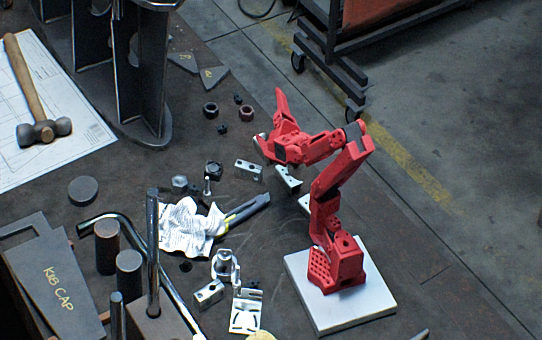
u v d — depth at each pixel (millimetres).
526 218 3160
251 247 1629
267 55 3744
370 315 1522
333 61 3755
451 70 3784
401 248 2994
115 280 1544
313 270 1552
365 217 3087
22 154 1754
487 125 3530
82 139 1802
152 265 1357
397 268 1623
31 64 1967
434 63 3810
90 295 1492
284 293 1557
